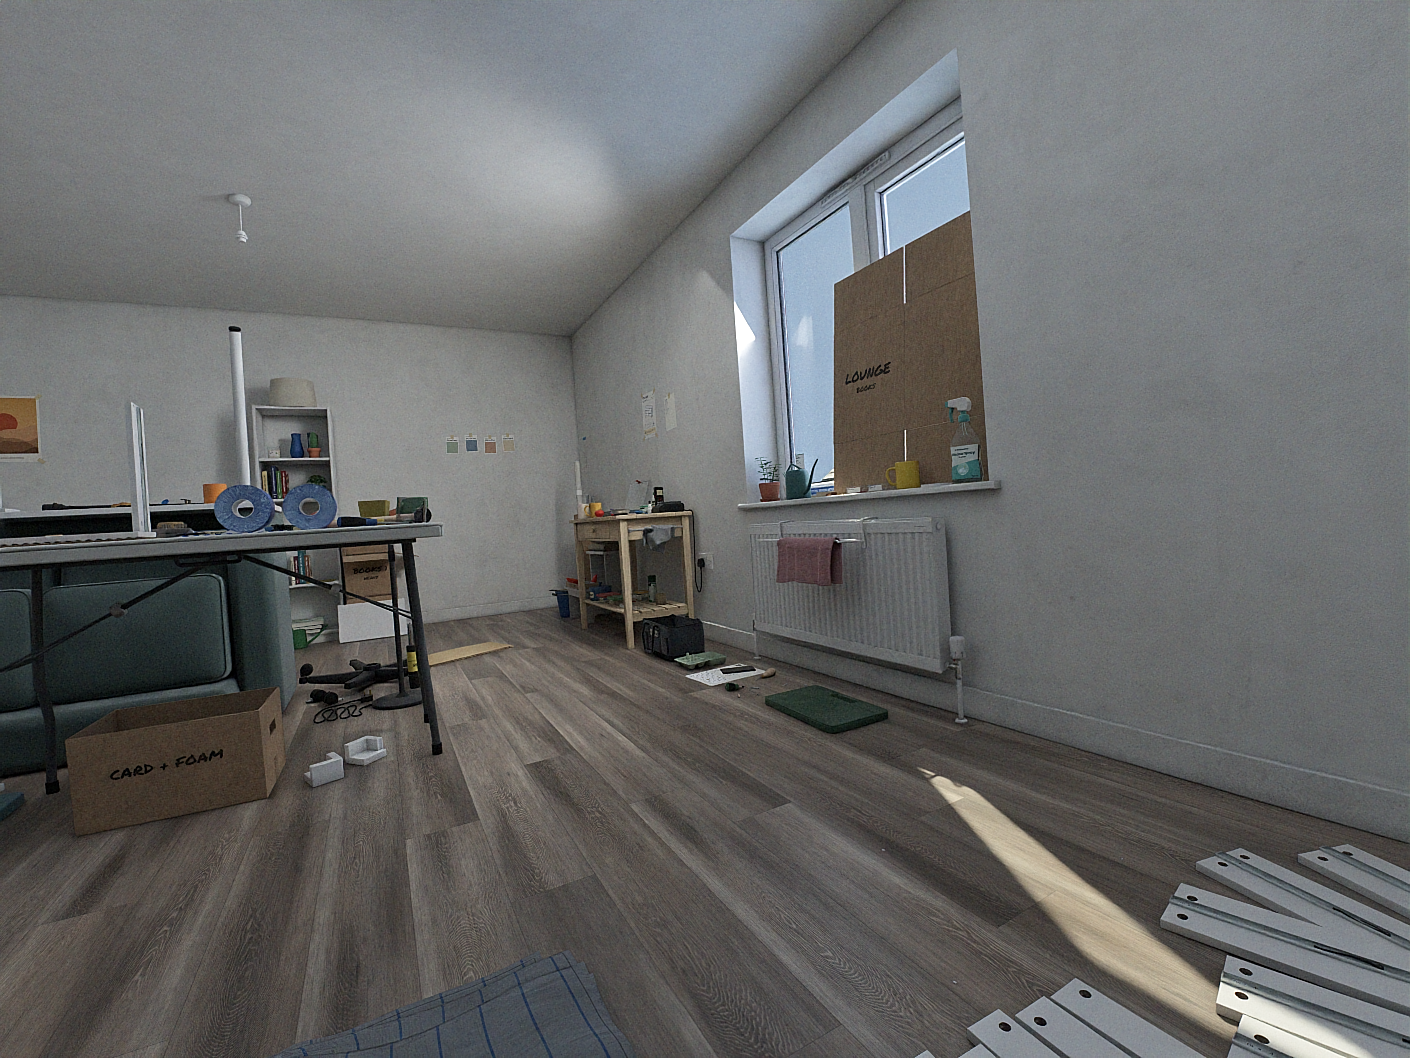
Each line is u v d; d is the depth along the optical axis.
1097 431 1.524
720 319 3.106
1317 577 1.164
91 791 1.453
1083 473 1.563
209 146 2.421
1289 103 1.142
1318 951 0.800
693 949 0.956
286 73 2.075
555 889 1.141
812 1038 0.773
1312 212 1.129
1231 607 1.295
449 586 4.818
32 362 3.633
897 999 0.826
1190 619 1.367
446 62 2.096
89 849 1.370
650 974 0.907
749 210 2.813
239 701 1.835
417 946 0.997
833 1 1.948
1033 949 0.897
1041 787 1.408
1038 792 1.385
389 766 1.811
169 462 3.969
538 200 3.068
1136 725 1.483
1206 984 0.798
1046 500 1.656
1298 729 1.202
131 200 2.739
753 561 2.818
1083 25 1.469
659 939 0.984
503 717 2.230
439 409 4.806
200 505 2.255
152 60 1.950
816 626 2.439
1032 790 1.397
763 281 3.069
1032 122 1.608
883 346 2.327
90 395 3.771
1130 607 1.481
